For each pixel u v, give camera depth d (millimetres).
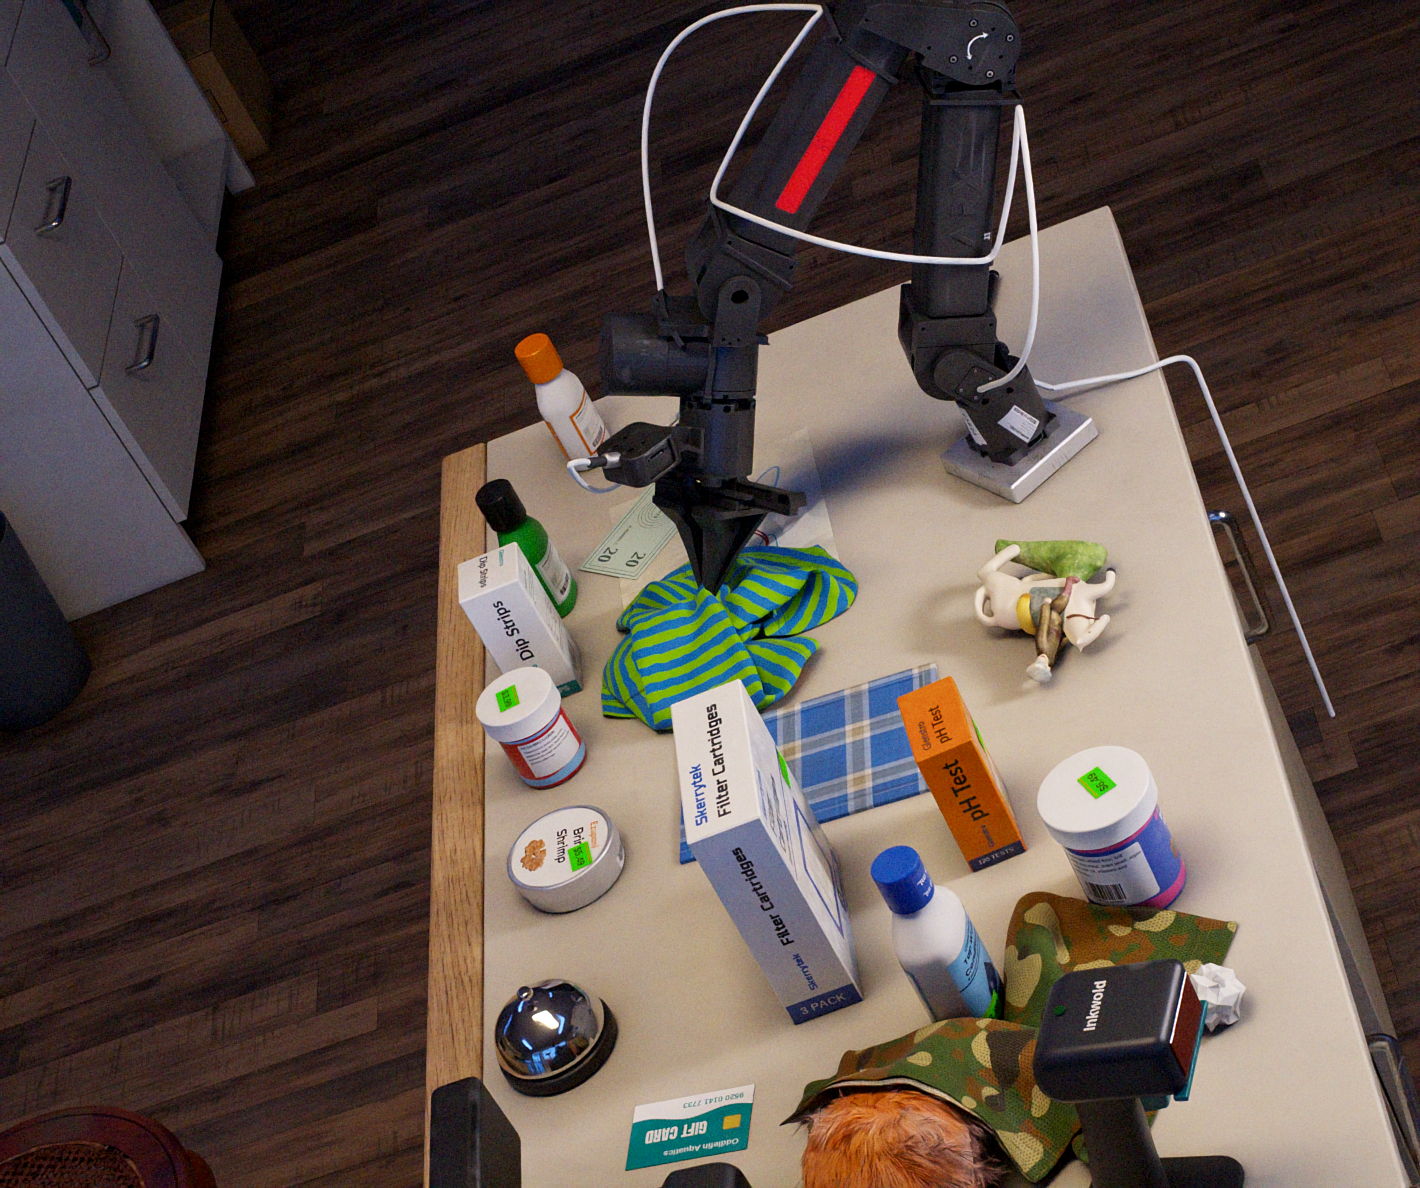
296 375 4867
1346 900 2862
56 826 4205
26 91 4467
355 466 4589
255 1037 3702
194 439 4633
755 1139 1978
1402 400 3721
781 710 2284
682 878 2195
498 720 2293
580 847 2218
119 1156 2944
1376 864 3181
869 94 2177
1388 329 3835
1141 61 4547
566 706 2400
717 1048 2054
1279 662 3467
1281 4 4509
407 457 4548
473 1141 1496
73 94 4652
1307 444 3733
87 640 4531
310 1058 3633
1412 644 3401
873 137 4694
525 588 2348
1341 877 2930
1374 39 4339
